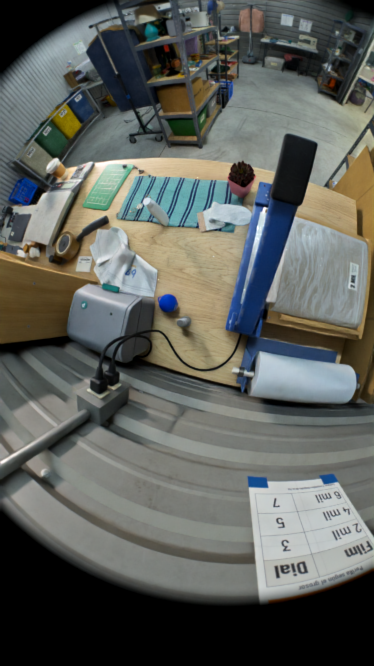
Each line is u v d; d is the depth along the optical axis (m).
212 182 0.547
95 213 0.551
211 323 0.505
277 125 1.610
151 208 0.424
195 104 1.062
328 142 1.580
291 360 0.372
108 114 1.766
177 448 0.226
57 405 0.180
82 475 0.093
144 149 1.600
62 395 0.226
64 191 0.515
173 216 0.537
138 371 0.443
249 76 1.807
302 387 0.330
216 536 0.074
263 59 1.670
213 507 0.112
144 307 0.434
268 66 1.829
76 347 0.422
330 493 0.125
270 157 1.546
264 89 1.733
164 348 0.499
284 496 0.132
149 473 0.142
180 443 0.233
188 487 0.137
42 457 0.083
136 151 1.602
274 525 0.085
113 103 1.714
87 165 0.565
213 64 1.924
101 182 0.564
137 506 0.088
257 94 1.709
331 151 1.562
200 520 0.090
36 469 0.062
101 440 0.165
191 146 1.581
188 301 0.512
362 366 0.407
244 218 0.531
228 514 0.103
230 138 1.585
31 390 0.167
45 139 1.048
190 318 0.507
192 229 0.533
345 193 0.680
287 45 1.161
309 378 0.337
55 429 0.121
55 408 0.171
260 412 0.386
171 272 0.521
